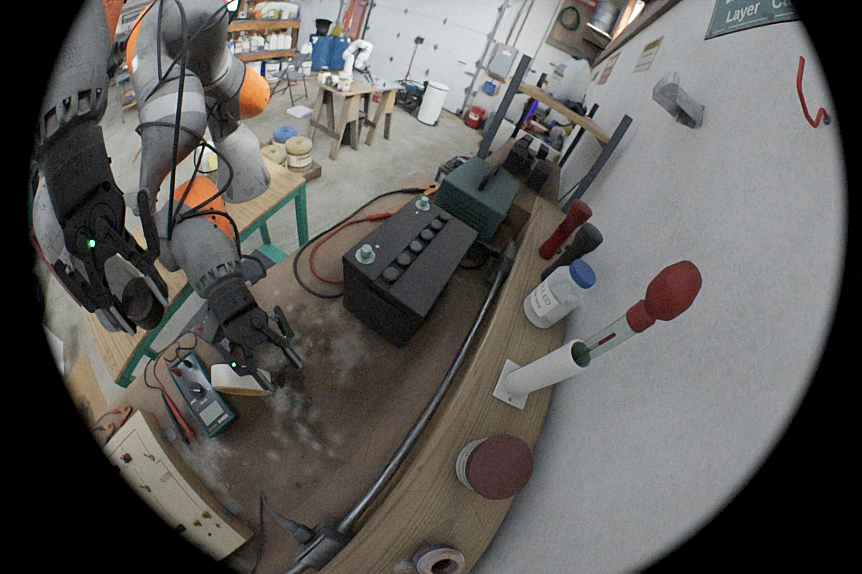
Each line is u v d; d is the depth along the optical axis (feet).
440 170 7.702
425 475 0.612
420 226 1.662
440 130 13.062
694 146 0.954
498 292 2.040
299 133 8.468
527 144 4.506
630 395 0.624
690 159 0.973
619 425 0.551
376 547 0.277
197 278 0.759
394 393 1.323
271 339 0.958
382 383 1.351
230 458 0.549
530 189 3.710
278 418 0.916
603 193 2.325
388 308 1.275
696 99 0.997
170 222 0.652
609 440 0.531
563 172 5.422
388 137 10.127
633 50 3.309
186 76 0.673
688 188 0.926
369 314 1.499
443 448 0.726
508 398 0.963
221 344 0.737
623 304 1.091
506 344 1.223
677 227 0.921
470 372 1.046
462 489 0.581
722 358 0.309
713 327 0.422
